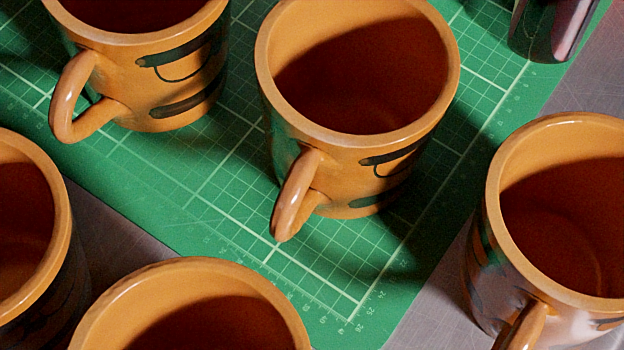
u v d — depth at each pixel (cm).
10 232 41.3
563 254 42.6
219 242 42.3
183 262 32.5
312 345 40.1
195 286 33.8
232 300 34.4
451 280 42.4
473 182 44.7
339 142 35.0
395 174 39.0
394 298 41.4
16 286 40.2
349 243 42.7
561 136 37.4
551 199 42.0
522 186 40.6
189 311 35.9
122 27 46.9
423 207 43.8
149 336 36.2
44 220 39.8
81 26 36.9
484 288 37.6
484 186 34.9
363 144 35.0
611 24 50.4
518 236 42.9
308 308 41.0
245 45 47.9
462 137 45.9
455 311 41.6
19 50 46.9
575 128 36.9
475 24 49.5
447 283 42.3
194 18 37.5
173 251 42.3
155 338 36.7
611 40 49.9
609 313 32.7
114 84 40.2
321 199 40.3
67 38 38.2
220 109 45.9
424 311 41.5
